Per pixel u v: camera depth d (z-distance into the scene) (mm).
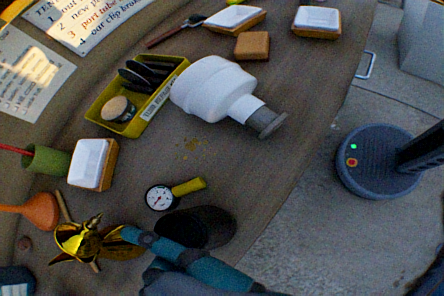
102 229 303
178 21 523
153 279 111
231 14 429
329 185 1076
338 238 978
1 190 404
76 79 470
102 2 353
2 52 250
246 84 280
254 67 391
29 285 363
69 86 465
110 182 394
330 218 1023
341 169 888
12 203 446
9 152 397
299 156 321
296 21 344
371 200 986
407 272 778
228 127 366
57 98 454
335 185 1067
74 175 386
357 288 842
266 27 421
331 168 1098
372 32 1256
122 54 537
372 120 1100
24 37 272
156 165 382
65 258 246
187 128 387
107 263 353
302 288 933
